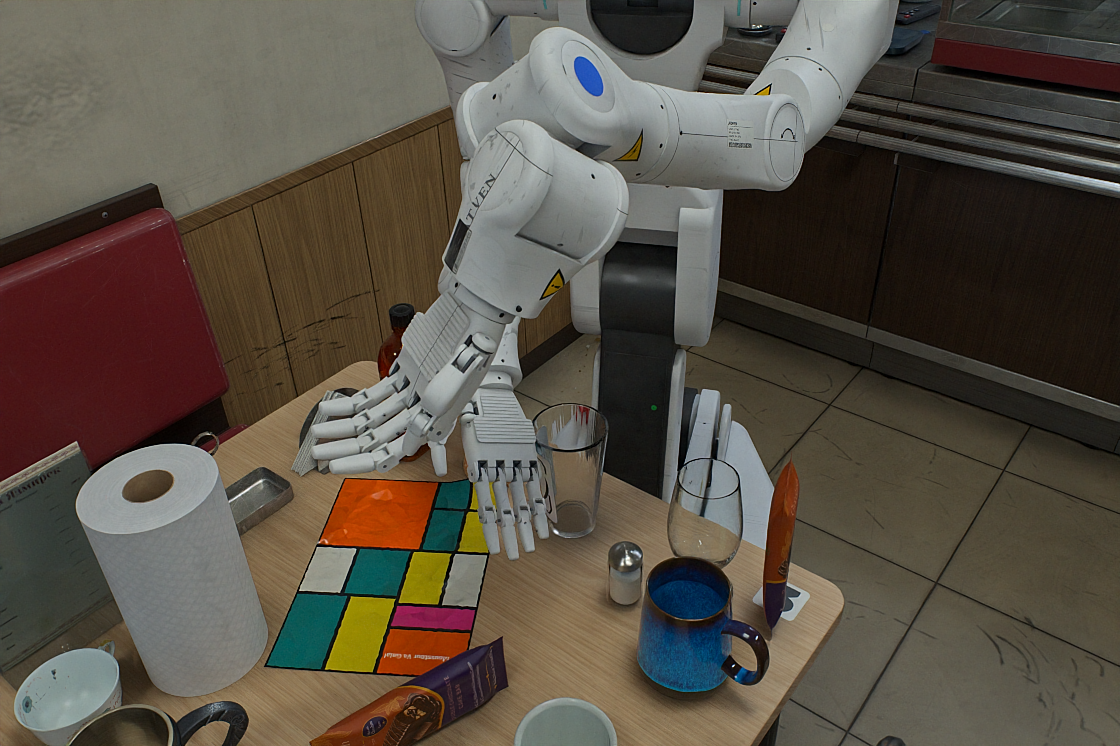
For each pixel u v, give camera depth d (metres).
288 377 1.979
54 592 1.005
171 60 1.551
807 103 0.915
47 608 1.006
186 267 1.610
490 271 0.627
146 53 1.515
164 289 1.588
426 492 1.199
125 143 1.537
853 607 1.977
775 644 0.991
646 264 1.327
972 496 2.238
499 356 0.982
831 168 2.360
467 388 0.665
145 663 0.954
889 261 2.382
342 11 1.784
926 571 2.052
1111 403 2.205
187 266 1.612
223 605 0.923
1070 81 1.949
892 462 2.345
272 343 1.914
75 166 1.486
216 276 1.754
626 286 1.328
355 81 1.863
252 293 1.832
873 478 2.300
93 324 1.509
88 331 1.506
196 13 1.559
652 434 1.421
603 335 1.381
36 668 0.994
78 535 1.004
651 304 1.325
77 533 1.003
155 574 0.861
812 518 2.194
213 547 0.889
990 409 2.483
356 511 1.175
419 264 2.182
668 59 1.107
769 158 0.852
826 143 2.072
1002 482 2.275
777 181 0.871
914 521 2.176
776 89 0.937
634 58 1.121
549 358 2.761
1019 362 2.295
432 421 0.628
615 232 0.647
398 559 1.106
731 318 2.880
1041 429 2.433
